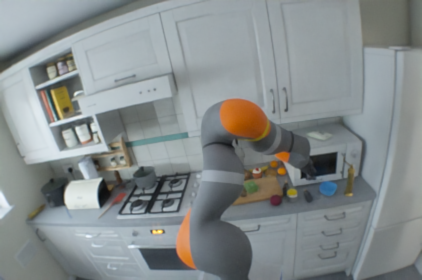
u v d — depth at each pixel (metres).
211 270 0.589
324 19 0.998
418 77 0.760
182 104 1.281
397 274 1.360
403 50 0.773
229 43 1.110
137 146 1.788
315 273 1.503
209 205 0.638
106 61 1.195
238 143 1.703
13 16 0.765
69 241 1.597
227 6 1.023
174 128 1.691
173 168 1.852
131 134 1.743
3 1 0.587
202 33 1.097
